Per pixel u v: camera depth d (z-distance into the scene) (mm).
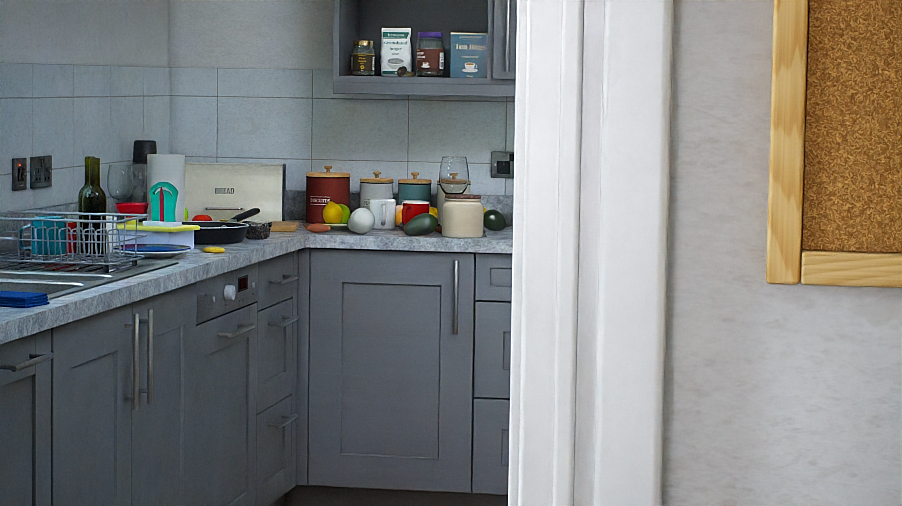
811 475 942
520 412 952
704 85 937
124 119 6438
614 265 931
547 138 939
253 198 6574
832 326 936
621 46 923
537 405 949
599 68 933
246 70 6846
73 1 5986
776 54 917
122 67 6404
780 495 945
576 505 949
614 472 938
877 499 938
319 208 6658
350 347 6261
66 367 4301
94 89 6160
